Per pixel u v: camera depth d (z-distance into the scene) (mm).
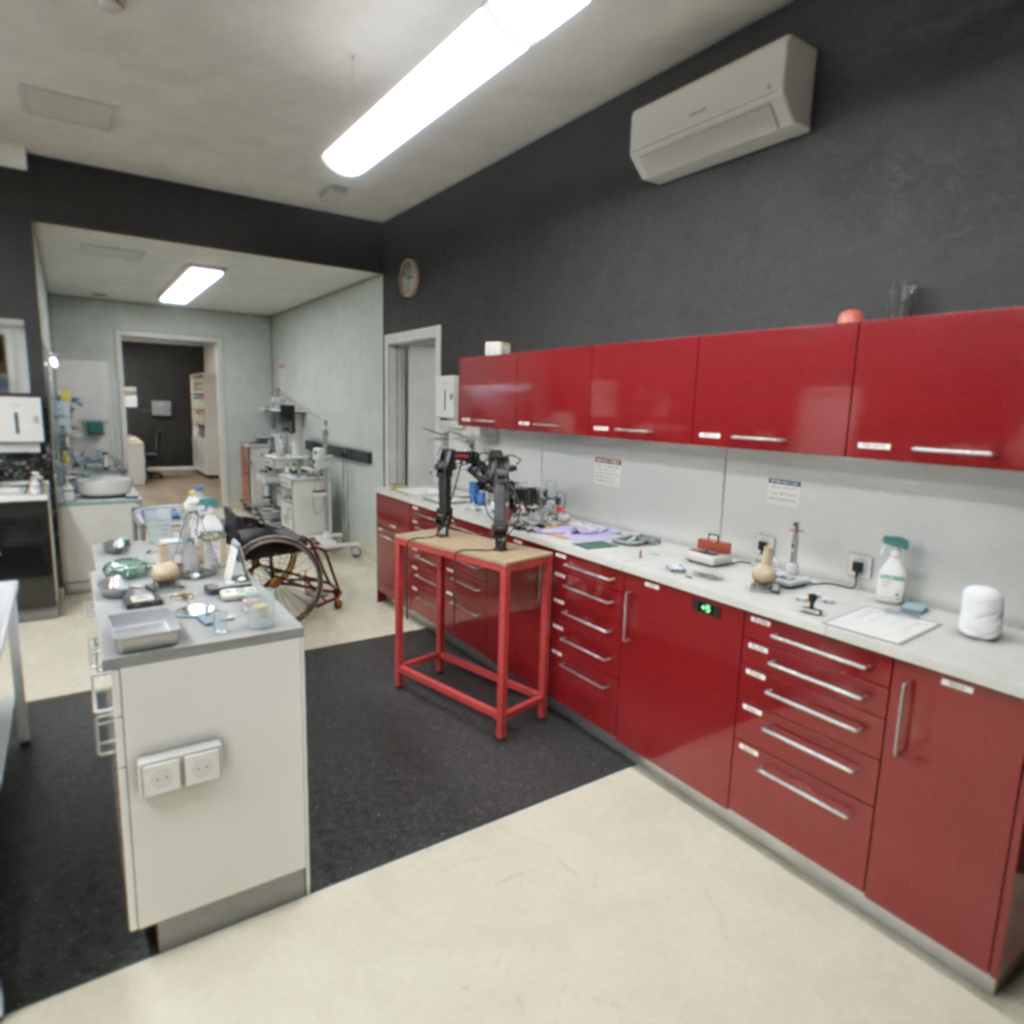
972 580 2135
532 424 3485
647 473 3314
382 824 2390
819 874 2156
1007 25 1966
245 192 5051
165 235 4881
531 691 3238
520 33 1936
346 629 4430
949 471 2170
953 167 2108
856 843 1970
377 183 4751
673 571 2586
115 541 2905
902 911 1869
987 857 1680
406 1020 1633
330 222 5545
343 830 2350
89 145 4194
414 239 5305
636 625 2695
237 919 1918
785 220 2604
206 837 1830
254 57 3053
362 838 2310
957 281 2120
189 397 13655
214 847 1847
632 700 2745
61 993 1678
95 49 3025
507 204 4188
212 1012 1639
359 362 6475
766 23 2615
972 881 1713
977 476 2104
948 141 2115
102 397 7603
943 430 1878
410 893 2057
